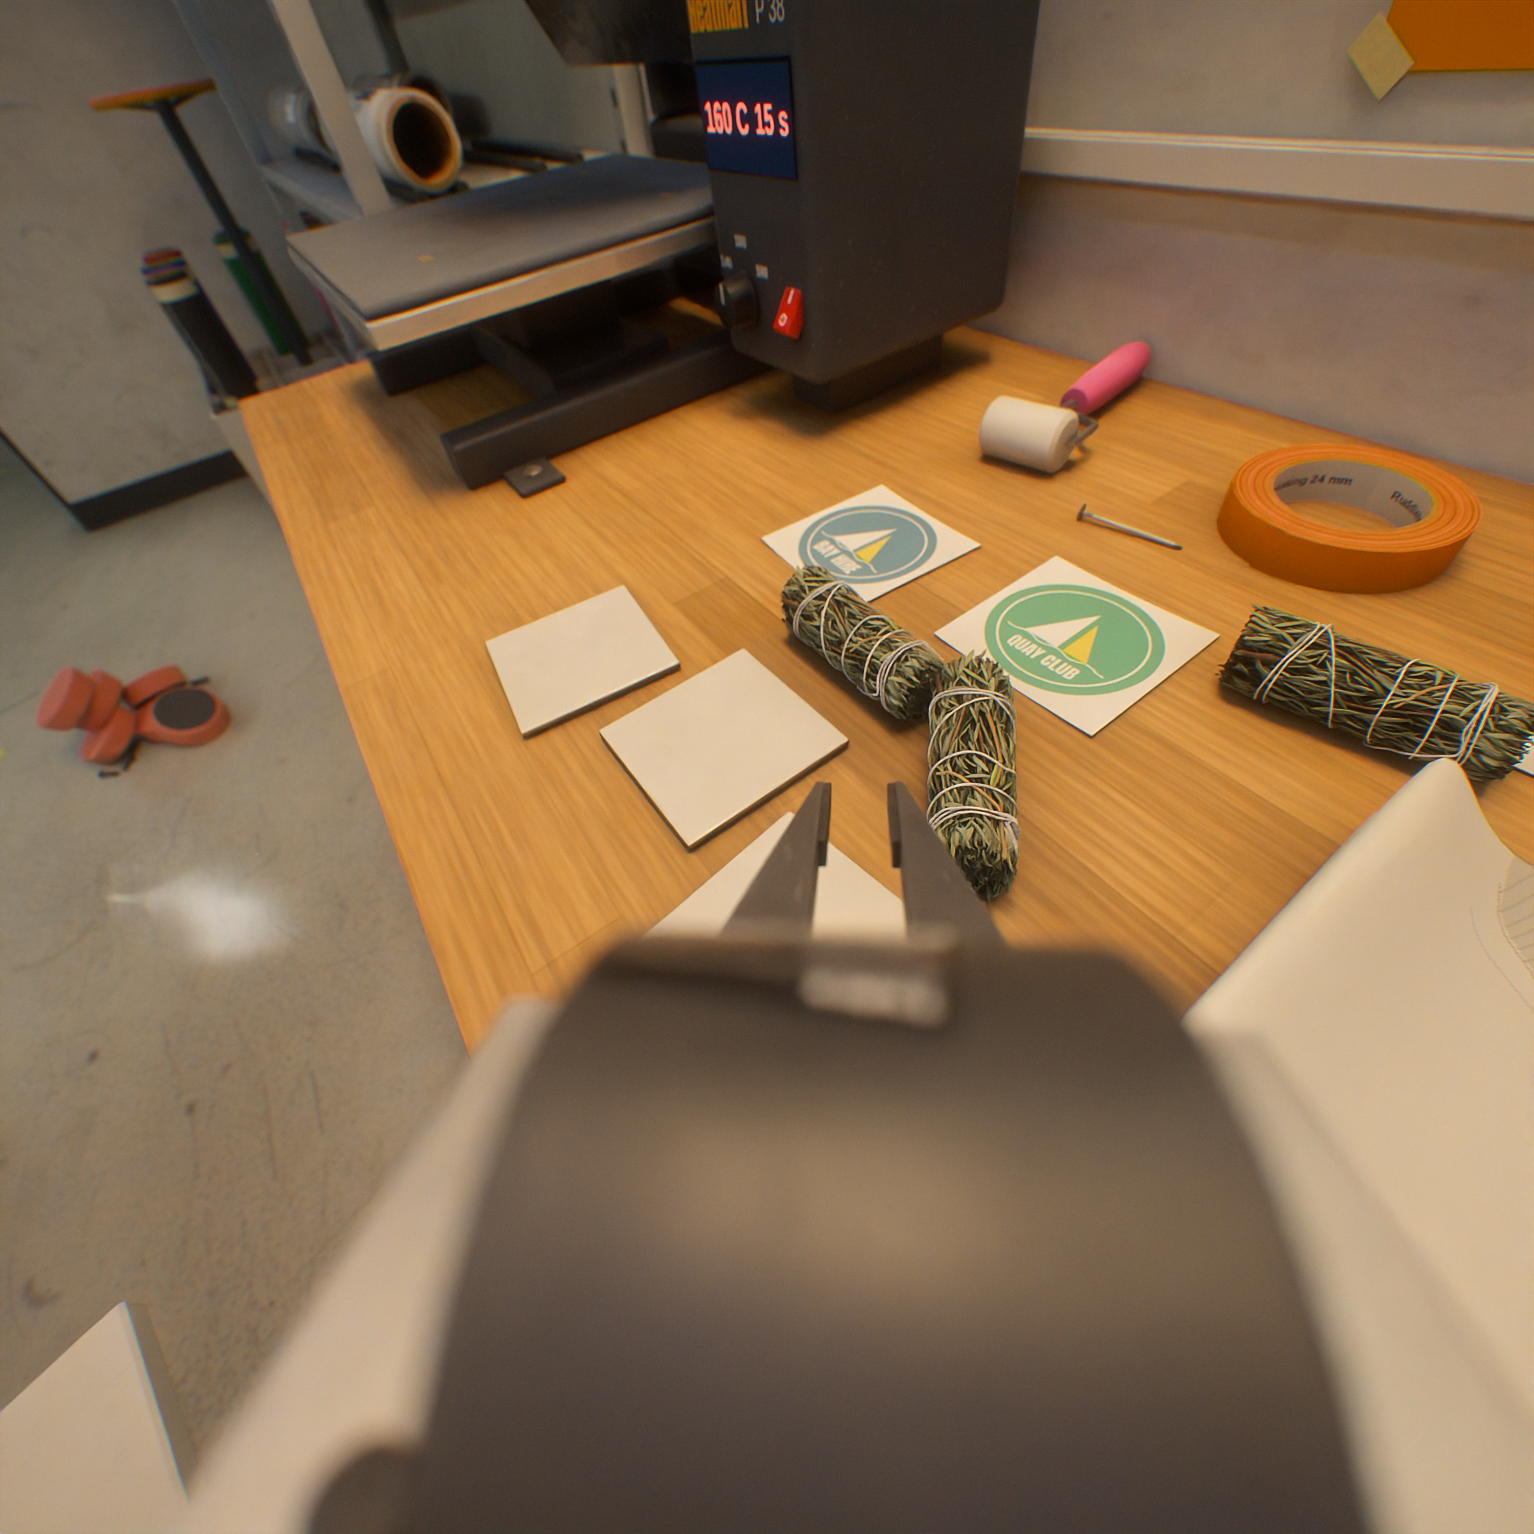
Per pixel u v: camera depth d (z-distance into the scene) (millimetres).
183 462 2619
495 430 548
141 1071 1137
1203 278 494
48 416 2350
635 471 551
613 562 464
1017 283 614
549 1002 75
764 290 506
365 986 1192
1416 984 207
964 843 249
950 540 433
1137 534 412
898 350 536
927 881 139
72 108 2035
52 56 1967
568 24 641
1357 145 390
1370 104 387
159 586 2233
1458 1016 207
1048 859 278
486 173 1045
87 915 1367
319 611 467
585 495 533
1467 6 343
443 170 934
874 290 491
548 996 264
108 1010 1220
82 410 2389
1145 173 478
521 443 561
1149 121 476
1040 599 384
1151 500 438
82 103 2040
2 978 1291
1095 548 412
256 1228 963
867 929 260
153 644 2004
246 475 2746
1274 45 407
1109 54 476
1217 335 504
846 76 402
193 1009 1201
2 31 1899
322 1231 951
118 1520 204
